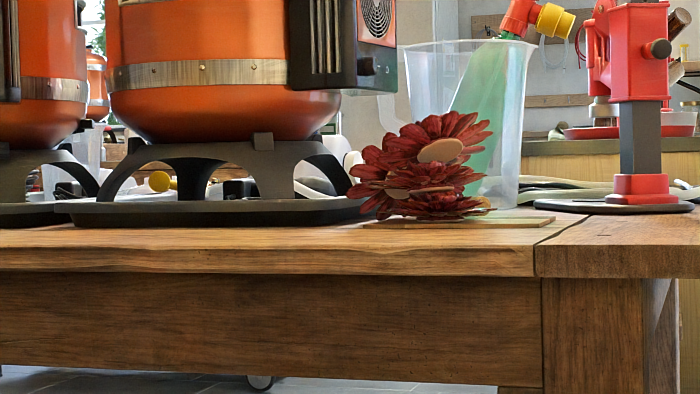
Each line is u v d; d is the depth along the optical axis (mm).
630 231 958
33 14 1343
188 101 1188
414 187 1095
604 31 1292
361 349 934
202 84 1181
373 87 1222
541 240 888
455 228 1063
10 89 1260
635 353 854
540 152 3036
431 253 872
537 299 884
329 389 3960
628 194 1230
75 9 1406
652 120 1235
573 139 3145
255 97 1193
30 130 1360
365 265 891
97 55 4399
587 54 1334
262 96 1195
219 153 1203
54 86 1364
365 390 3927
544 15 1394
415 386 3979
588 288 863
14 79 1274
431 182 1079
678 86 6202
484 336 899
